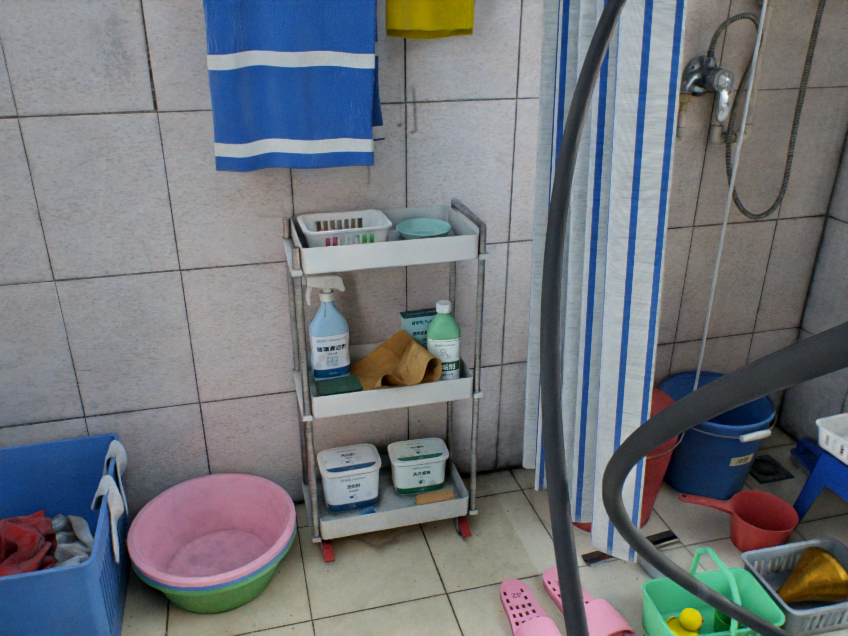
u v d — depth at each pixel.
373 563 1.709
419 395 1.580
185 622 1.551
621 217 1.220
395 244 1.423
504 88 1.597
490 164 1.661
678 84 1.120
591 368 1.430
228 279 1.615
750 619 0.213
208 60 1.304
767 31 1.658
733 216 1.888
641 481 1.404
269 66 1.336
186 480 1.796
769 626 0.215
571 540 0.147
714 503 1.749
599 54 0.170
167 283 1.584
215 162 1.389
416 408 1.883
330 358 1.645
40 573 1.272
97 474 1.688
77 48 1.361
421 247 1.439
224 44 1.289
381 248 1.419
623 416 1.367
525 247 1.771
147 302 1.590
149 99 1.427
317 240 1.452
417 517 1.718
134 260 1.546
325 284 1.584
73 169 1.444
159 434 1.726
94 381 1.632
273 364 1.727
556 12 1.318
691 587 0.203
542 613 1.546
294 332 1.664
